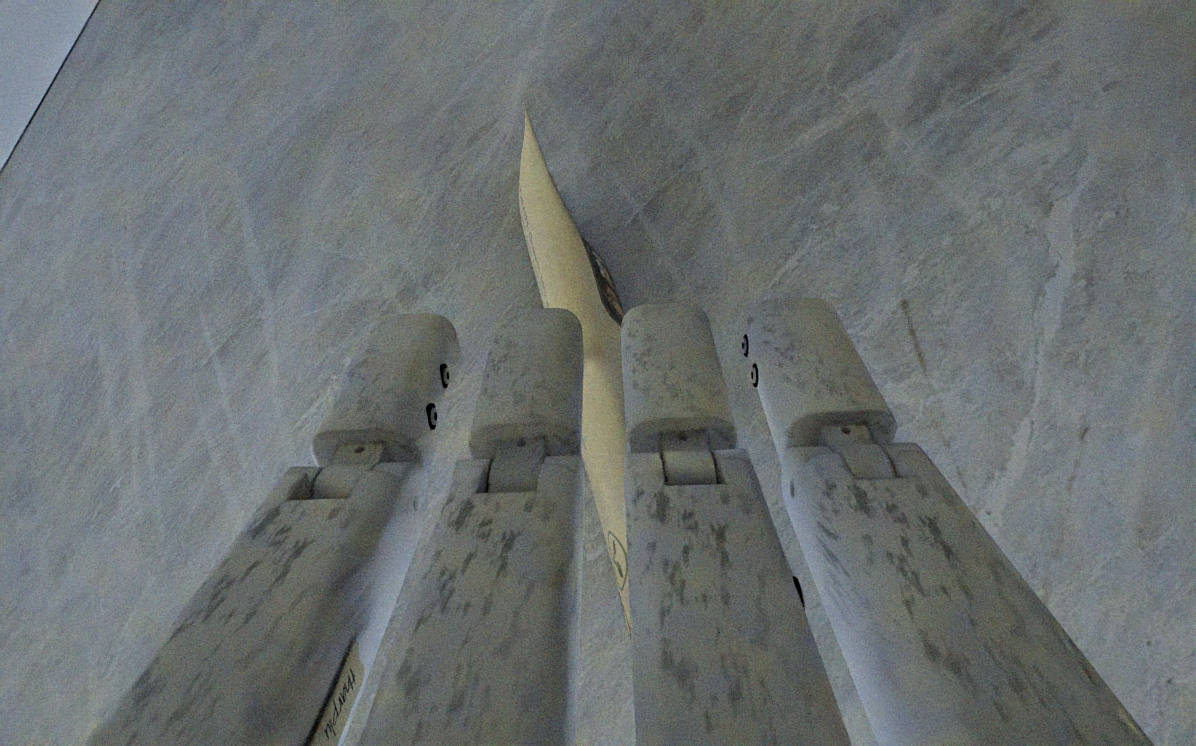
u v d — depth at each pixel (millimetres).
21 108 316
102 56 320
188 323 261
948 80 206
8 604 247
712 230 214
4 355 283
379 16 279
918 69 210
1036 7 205
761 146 217
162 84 303
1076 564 165
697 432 80
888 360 189
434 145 253
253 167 274
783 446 83
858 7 221
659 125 229
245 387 245
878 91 212
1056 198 189
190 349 257
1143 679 155
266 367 245
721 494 66
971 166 198
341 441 81
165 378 256
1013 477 173
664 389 84
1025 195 191
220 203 274
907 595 54
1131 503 165
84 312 277
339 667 55
